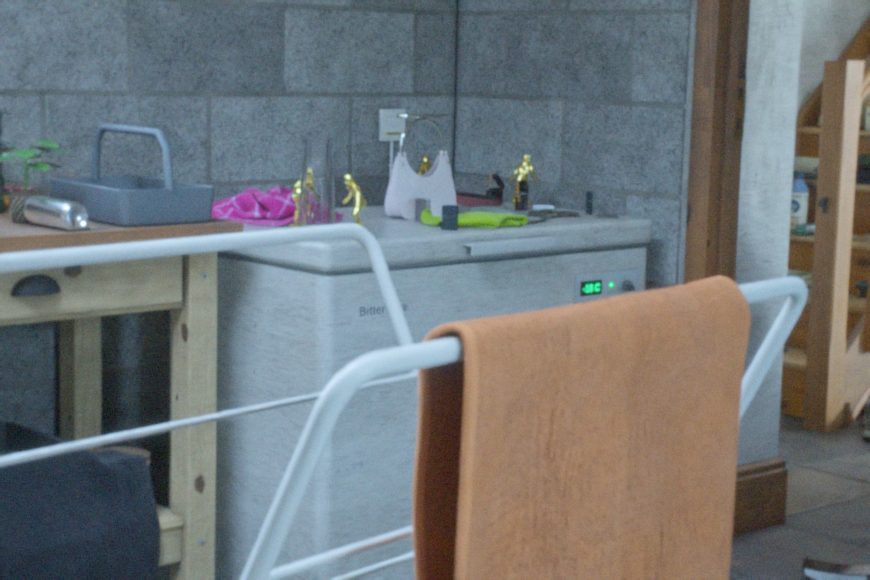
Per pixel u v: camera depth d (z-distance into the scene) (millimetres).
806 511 4661
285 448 3566
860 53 7002
